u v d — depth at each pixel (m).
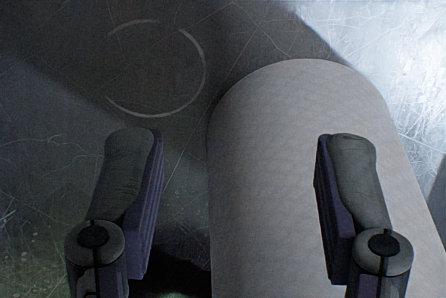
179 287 0.586
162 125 0.497
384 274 0.143
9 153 0.505
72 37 0.457
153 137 0.177
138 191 0.161
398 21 0.459
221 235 0.392
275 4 0.450
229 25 0.456
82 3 0.444
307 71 0.458
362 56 0.472
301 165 0.384
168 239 0.556
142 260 0.159
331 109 0.425
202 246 0.562
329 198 0.163
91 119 0.492
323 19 0.457
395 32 0.464
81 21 0.451
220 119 0.470
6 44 0.458
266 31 0.460
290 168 0.385
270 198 0.374
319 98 0.433
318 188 0.176
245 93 0.462
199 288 0.587
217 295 0.369
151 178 0.167
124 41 0.460
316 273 0.323
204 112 0.492
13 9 0.445
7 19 0.448
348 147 0.173
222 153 0.441
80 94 0.481
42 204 0.532
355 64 0.476
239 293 0.344
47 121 0.492
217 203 0.417
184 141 0.505
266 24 0.457
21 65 0.467
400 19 0.459
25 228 0.545
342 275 0.157
